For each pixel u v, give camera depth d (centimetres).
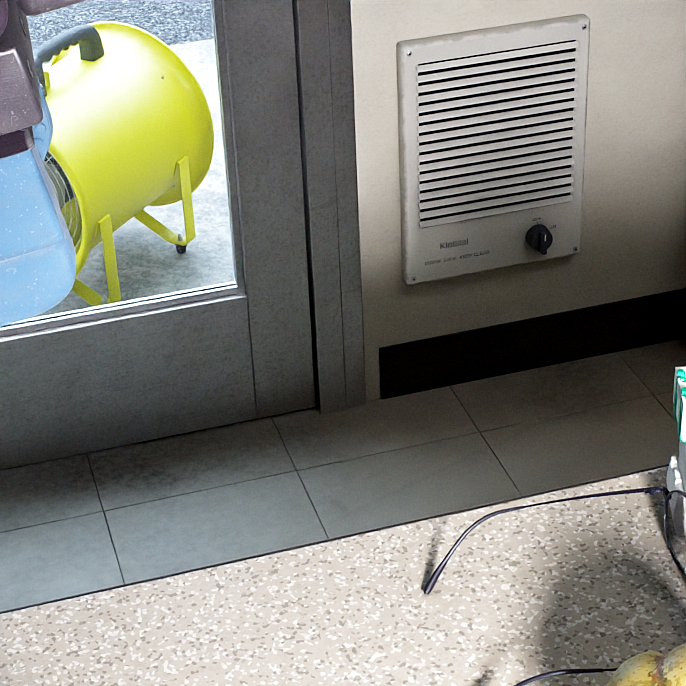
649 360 277.9
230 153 242.3
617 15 248.3
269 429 265.1
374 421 265.8
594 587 86.2
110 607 86.4
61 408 254.4
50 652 83.6
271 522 244.3
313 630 84.2
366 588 86.8
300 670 81.7
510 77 244.1
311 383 265.7
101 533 243.8
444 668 81.4
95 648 83.7
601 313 275.3
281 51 235.3
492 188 253.7
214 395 261.5
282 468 255.8
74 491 253.0
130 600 86.8
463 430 262.6
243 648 83.3
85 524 245.8
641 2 248.4
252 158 242.5
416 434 262.2
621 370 275.5
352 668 81.7
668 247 273.0
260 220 248.0
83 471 257.3
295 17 233.9
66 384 252.5
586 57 247.0
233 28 231.4
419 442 260.3
